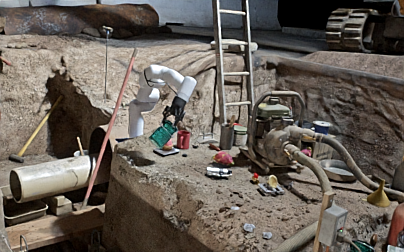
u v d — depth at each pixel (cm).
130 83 471.7
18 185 336.9
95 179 371.3
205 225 176.0
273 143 229.4
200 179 208.9
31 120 468.0
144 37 603.9
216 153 239.3
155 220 208.8
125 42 573.7
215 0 403.9
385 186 228.3
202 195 196.1
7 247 139.0
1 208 200.2
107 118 421.8
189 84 230.3
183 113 226.6
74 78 462.9
